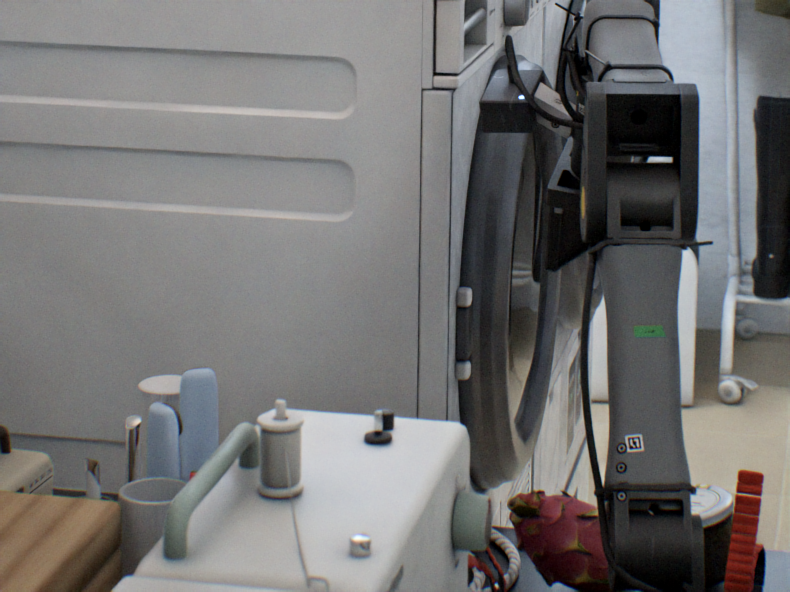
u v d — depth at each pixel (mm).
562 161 2011
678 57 5133
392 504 1275
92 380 2227
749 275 5187
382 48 2114
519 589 1889
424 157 2124
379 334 2162
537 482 2837
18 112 2194
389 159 2131
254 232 2169
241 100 2154
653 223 1711
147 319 2205
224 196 2174
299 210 2161
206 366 2202
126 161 2187
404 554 1232
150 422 1837
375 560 1193
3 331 2237
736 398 4671
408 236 2140
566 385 3087
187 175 2177
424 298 2147
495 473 2337
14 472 1869
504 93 1973
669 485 1637
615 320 1686
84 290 2213
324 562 1189
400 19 2106
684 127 1709
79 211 2200
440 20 2101
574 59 1991
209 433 1939
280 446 1275
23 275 2223
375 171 2135
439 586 1346
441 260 2138
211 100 2160
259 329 2185
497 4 2308
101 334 2217
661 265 1694
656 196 1709
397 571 1215
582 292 2909
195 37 2147
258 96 2150
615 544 1622
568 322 2945
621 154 1737
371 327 2162
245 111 2153
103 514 1703
